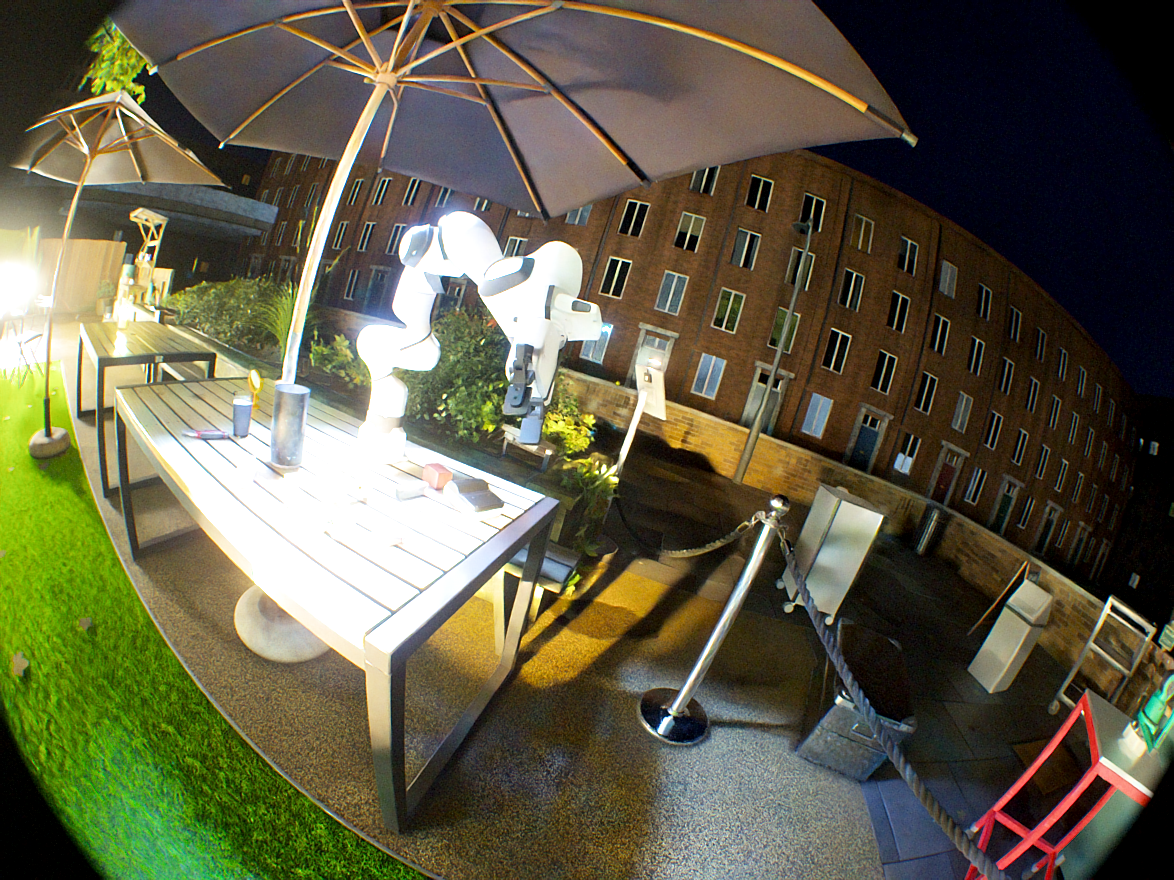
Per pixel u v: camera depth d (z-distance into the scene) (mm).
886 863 636
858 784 1064
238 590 1175
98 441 930
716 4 442
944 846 605
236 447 837
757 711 1513
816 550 2421
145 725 431
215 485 644
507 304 658
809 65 510
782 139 776
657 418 6856
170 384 999
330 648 1179
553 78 982
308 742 784
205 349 1639
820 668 1745
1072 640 1955
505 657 1388
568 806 913
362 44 815
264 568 535
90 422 1339
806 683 1765
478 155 1577
